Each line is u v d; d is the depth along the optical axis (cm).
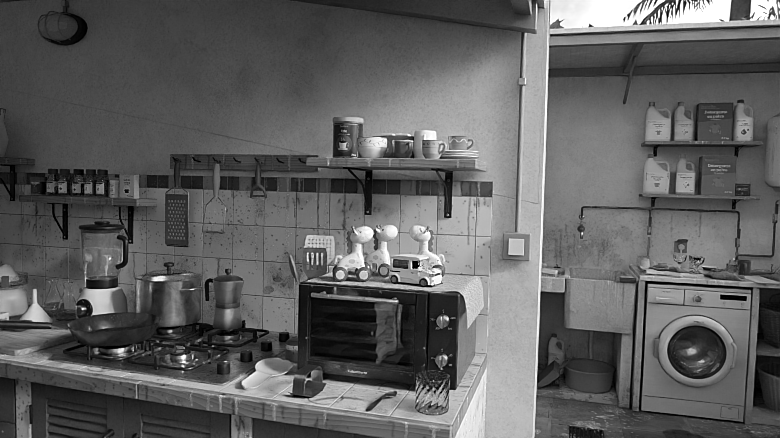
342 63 196.2
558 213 447.1
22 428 166.7
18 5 235.7
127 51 221.0
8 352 169.9
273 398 142.2
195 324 196.2
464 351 155.8
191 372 157.6
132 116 221.5
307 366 147.5
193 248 214.6
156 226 219.0
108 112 224.6
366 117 194.5
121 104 222.7
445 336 145.8
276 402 139.2
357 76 194.8
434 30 186.8
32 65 234.7
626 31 333.3
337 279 158.1
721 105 396.9
